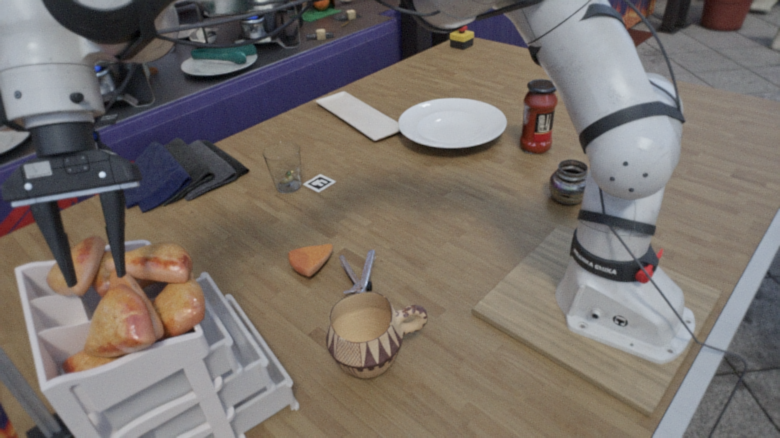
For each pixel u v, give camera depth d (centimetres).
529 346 86.6
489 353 86.4
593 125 66.4
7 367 68.7
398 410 78.7
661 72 373.5
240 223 119.9
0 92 51.5
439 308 95.1
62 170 53.6
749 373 169.6
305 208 123.4
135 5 45.3
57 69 51.1
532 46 69.2
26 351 92.3
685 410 76.5
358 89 179.9
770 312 189.7
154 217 123.8
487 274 101.7
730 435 153.1
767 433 153.0
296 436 76.2
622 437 73.4
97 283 65.4
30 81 50.2
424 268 104.1
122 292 57.9
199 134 164.5
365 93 176.7
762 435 152.6
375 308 85.9
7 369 69.2
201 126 164.0
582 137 68.8
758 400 161.9
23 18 49.7
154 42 53.5
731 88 345.3
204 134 165.8
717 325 88.8
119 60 53.7
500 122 144.8
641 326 81.9
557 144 141.4
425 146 144.6
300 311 96.4
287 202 125.9
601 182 67.1
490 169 132.9
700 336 86.8
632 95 64.8
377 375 81.2
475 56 199.7
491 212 118.0
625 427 74.5
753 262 100.7
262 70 173.9
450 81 181.1
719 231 108.3
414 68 193.0
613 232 76.3
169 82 167.6
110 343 56.3
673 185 122.7
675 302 82.3
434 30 72.2
